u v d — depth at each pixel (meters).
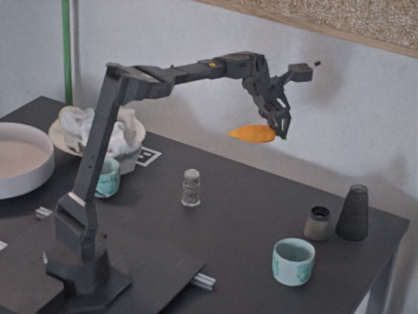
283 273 1.599
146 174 1.967
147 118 2.358
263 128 1.752
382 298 1.932
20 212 1.799
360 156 2.030
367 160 2.024
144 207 1.842
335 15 1.884
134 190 1.902
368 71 1.915
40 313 1.413
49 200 1.847
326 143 2.068
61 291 1.454
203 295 1.584
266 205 1.875
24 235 1.681
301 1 1.915
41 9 2.395
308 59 1.988
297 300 1.584
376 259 1.712
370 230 1.806
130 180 1.940
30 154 1.989
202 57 2.158
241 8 2.006
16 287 1.453
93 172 1.451
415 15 1.778
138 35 2.241
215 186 1.935
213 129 2.245
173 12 2.143
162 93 1.442
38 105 2.258
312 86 2.016
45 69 2.497
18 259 1.610
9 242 1.700
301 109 2.063
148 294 1.539
